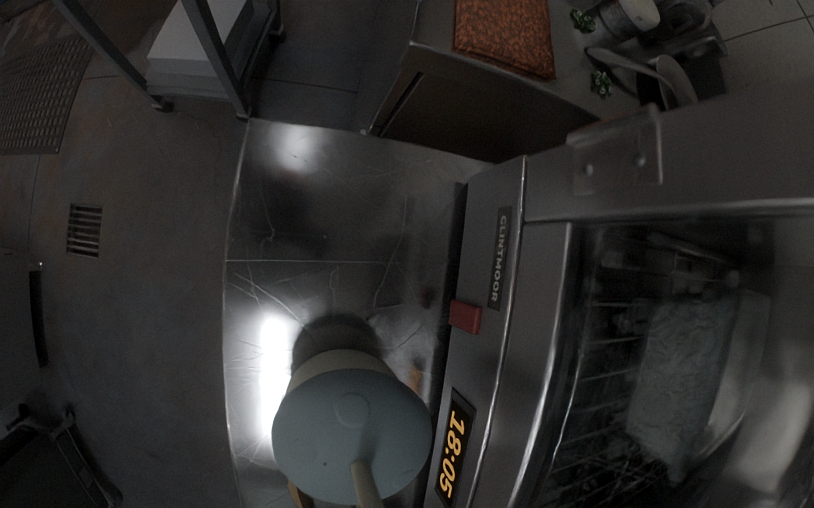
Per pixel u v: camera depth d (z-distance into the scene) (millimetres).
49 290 625
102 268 740
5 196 473
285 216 199
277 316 199
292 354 203
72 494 372
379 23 678
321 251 208
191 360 871
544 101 262
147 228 809
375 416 134
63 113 604
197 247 880
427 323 236
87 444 644
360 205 216
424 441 147
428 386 238
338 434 126
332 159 208
